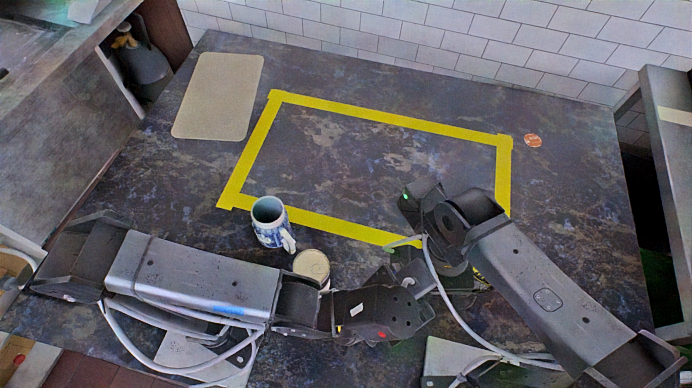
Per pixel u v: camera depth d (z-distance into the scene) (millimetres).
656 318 1330
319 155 985
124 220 380
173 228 858
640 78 1168
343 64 1176
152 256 381
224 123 1023
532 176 980
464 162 994
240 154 976
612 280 839
